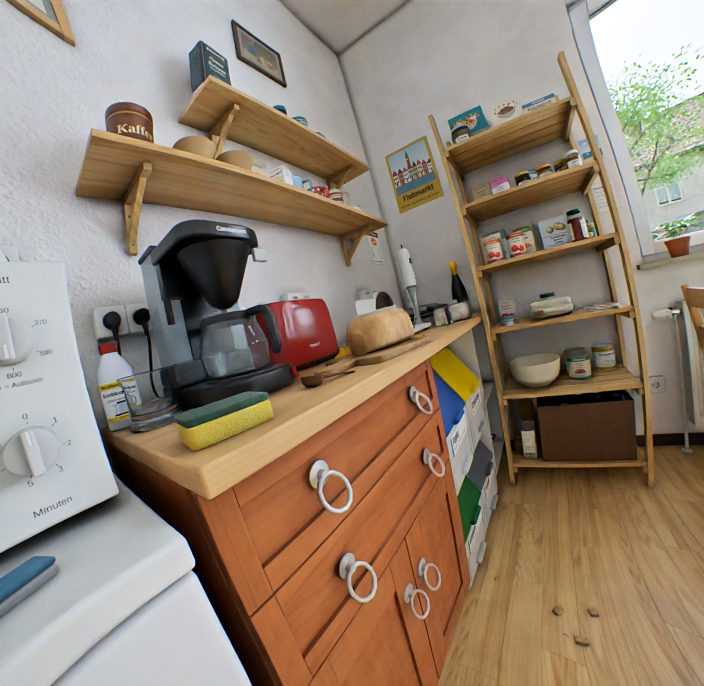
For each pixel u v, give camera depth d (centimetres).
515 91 125.6
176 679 15.0
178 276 49.6
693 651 51.4
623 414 101.1
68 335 22.1
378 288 162.2
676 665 50.1
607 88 110.1
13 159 42.3
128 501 24.5
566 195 125.0
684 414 105.3
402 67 155.1
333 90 161.2
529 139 117.8
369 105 173.1
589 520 92.3
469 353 130.3
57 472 19.5
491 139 114.9
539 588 73.7
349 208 107.4
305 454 33.7
